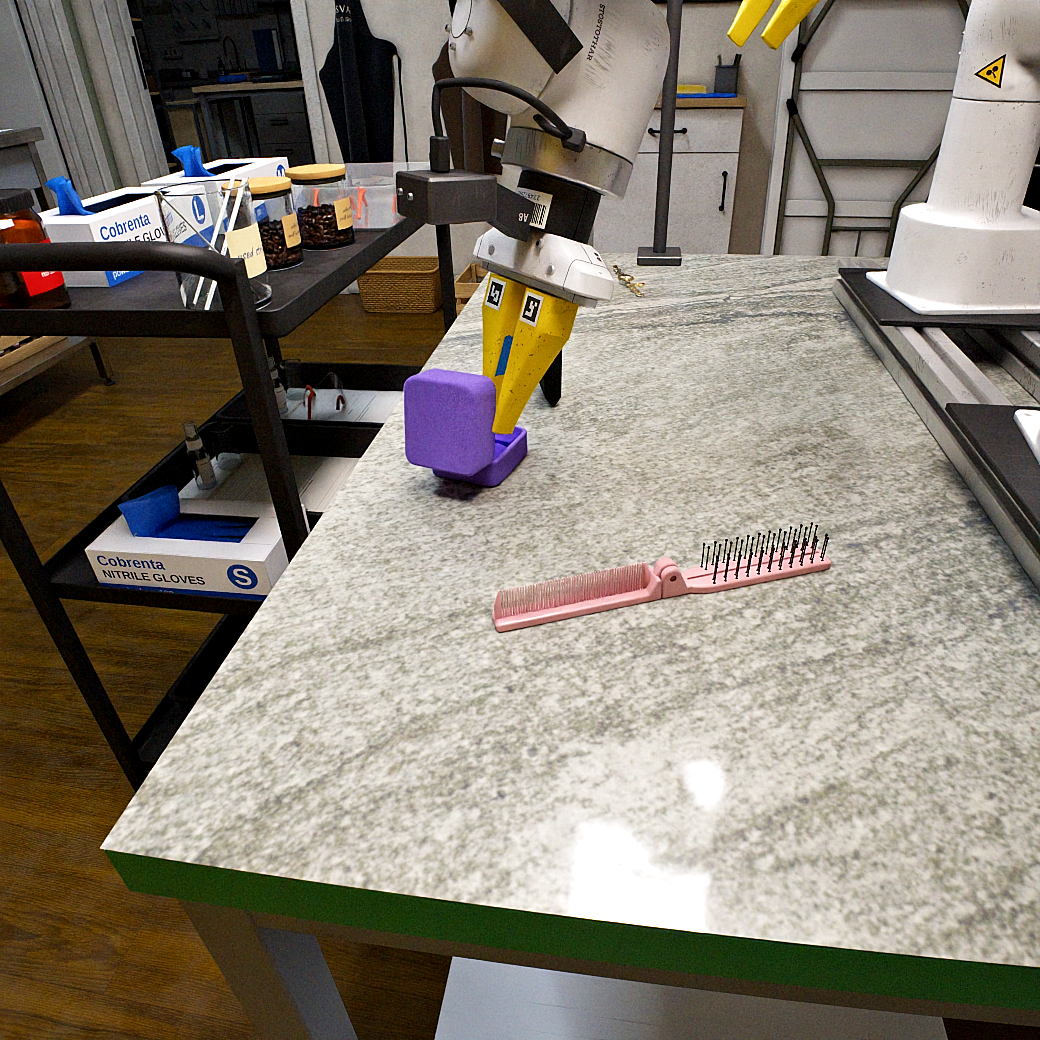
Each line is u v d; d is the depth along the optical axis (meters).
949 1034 0.887
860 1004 0.289
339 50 2.919
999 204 0.626
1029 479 0.415
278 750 0.329
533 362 0.450
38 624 1.606
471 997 0.743
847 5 2.603
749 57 2.849
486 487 0.515
